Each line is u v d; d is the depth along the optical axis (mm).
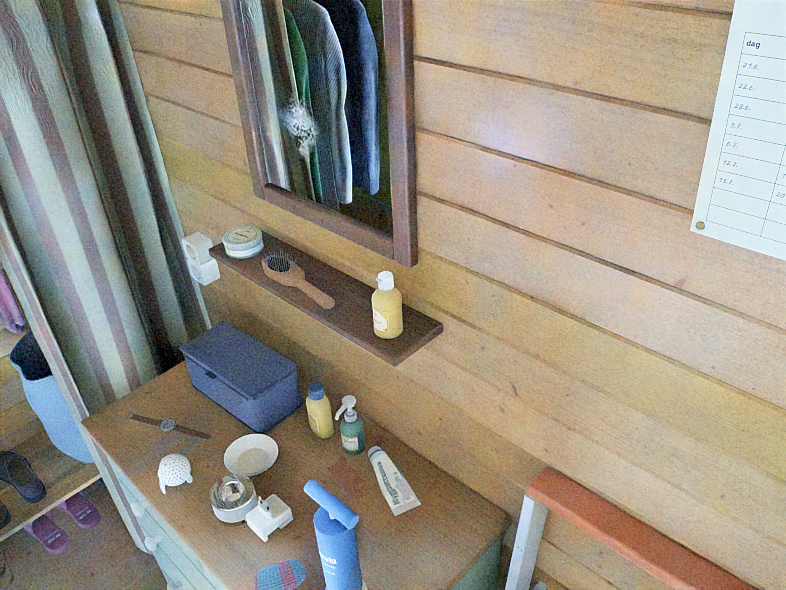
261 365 1295
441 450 1182
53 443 1971
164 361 1707
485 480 1125
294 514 1135
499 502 1126
